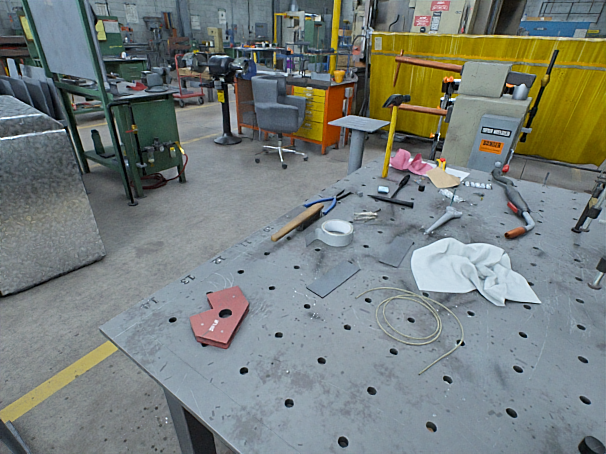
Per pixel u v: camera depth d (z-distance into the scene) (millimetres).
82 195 1990
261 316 694
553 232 1042
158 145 2956
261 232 984
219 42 10452
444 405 539
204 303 721
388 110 4488
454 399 548
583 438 501
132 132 2812
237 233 2597
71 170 1899
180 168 3337
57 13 2535
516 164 4276
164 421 1338
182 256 2311
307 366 594
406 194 1256
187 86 9112
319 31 14363
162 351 611
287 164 3992
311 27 14013
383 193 1254
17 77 2750
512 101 2008
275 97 3511
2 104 1869
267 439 485
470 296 770
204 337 620
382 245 945
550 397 557
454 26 3932
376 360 609
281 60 12889
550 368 607
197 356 604
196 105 6889
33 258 1916
